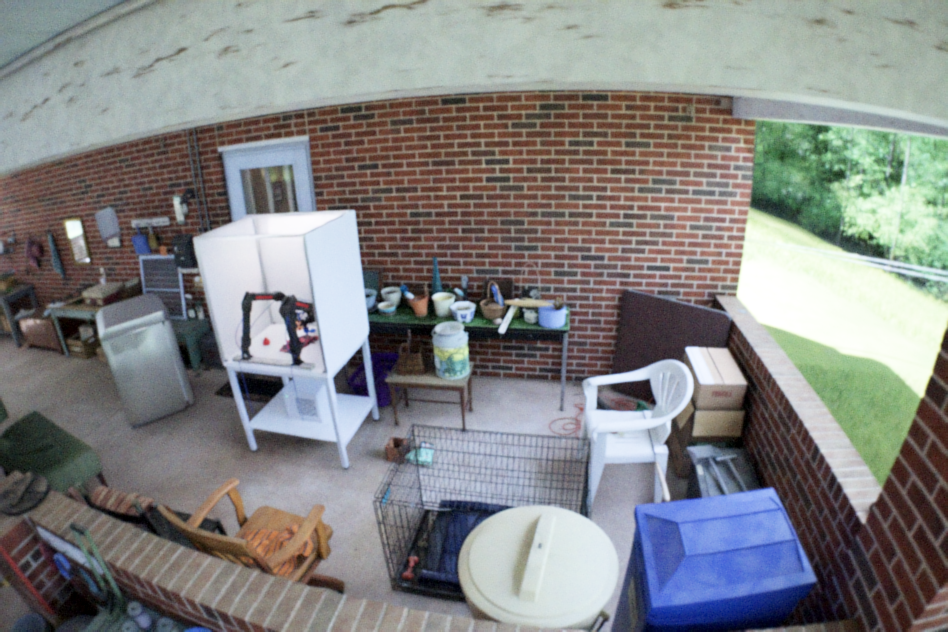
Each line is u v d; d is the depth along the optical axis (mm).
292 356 2998
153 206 4544
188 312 4953
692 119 3210
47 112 750
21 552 1497
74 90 717
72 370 4742
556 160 3563
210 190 4316
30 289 5569
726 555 1301
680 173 3379
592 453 2642
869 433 3214
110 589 1440
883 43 432
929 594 732
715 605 1211
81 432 3602
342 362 3186
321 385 3450
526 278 3970
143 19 639
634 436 2800
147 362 3676
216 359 4710
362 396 4013
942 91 425
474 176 3749
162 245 4640
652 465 3103
